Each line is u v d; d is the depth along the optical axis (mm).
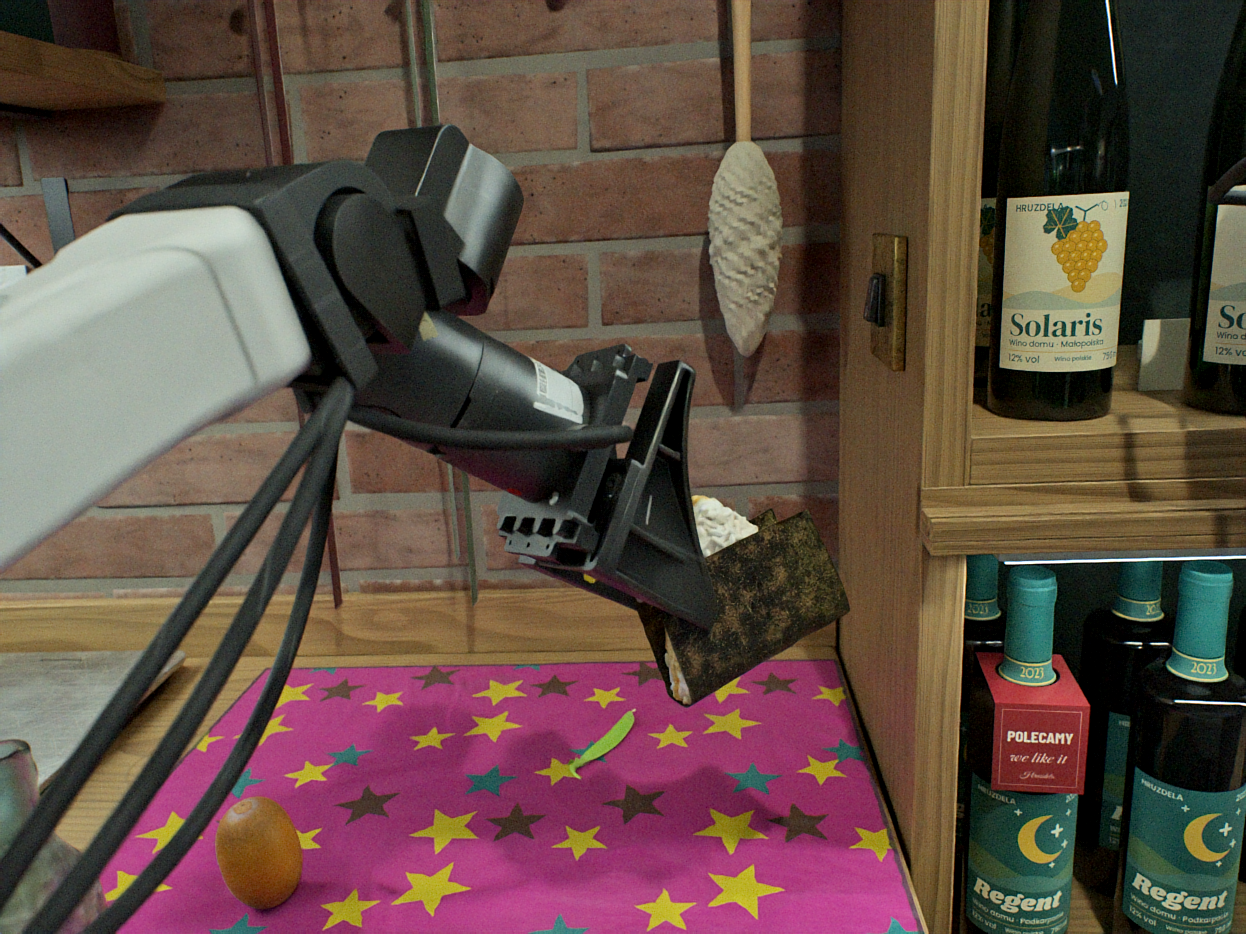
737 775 725
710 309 869
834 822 666
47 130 869
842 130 817
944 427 558
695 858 636
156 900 623
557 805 700
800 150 832
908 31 565
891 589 667
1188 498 558
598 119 833
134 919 607
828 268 853
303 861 654
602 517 415
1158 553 547
